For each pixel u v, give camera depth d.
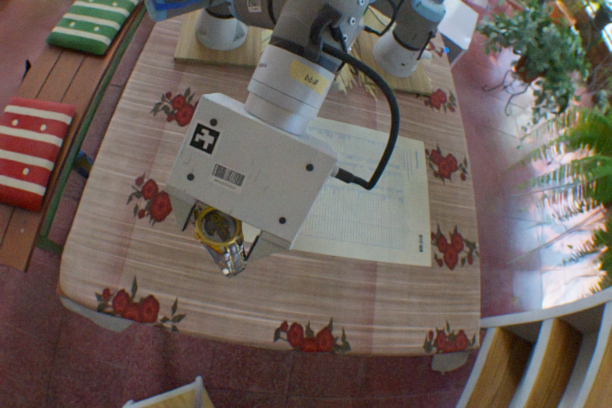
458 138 0.764
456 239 0.635
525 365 0.921
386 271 0.589
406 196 0.670
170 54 0.763
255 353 1.130
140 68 0.729
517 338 0.985
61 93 1.030
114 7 1.201
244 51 0.778
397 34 0.749
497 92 2.022
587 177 0.829
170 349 1.096
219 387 1.052
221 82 0.743
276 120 0.259
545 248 1.483
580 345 0.667
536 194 1.656
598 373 0.347
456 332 0.535
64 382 0.958
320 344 0.509
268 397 1.051
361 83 0.802
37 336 1.023
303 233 0.606
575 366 0.618
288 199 0.264
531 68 1.471
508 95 2.034
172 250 0.560
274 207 0.267
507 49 2.330
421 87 0.811
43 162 0.872
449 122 0.787
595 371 0.375
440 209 0.666
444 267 0.603
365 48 0.846
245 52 0.777
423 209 0.660
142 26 1.819
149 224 0.576
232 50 0.775
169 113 0.688
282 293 0.550
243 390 1.055
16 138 0.890
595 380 0.339
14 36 1.684
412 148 0.731
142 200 0.595
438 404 1.057
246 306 0.531
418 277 0.588
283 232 0.269
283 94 0.251
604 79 2.203
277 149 0.258
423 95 0.818
